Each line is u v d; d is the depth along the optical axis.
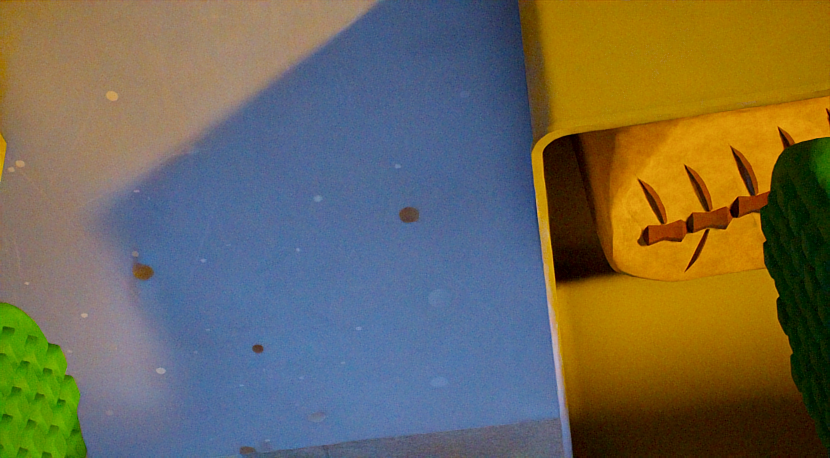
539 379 1.002
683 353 0.842
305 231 0.862
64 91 0.760
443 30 0.744
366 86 0.772
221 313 0.919
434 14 0.736
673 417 0.817
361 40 0.746
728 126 0.680
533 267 0.904
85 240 0.855
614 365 0.844
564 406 0.721
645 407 0.823
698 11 0.604
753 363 0.831
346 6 0.728
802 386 0.110
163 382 0.975
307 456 1.484
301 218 0.853
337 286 0.906
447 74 0.769
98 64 0.747
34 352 0.111
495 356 0.977
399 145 0.809
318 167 0.819
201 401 0.996
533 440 1.489
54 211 0.833
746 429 0.805
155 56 0.745
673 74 0.580
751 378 0.825
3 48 0.735
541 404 1.028
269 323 0.931
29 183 0.814
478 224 0.868
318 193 0.836
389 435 1.046
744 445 0.799
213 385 0.982
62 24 0.725
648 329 0.856
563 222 0.867
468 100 0.785
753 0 0.604
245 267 0.885
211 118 0.783
